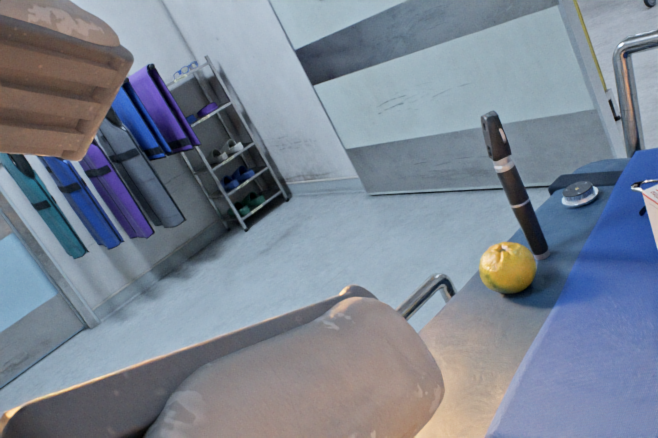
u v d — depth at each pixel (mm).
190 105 4442
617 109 2941
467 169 2972
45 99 65
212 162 4359
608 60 3828
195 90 4463
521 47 2369
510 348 590
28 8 61
